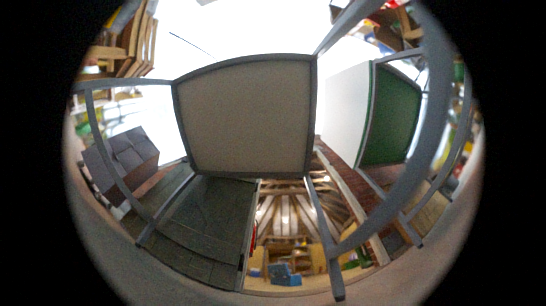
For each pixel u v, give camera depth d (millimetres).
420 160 60
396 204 93
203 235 470
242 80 540
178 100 571
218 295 156
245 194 930
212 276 280
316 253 2902
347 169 1340
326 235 356
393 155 765
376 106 572
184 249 347
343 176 1213
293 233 3973
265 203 4248
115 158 239
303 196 4151
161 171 1388
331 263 237
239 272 387
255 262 2744
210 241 455
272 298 225
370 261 468
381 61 330
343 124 994
